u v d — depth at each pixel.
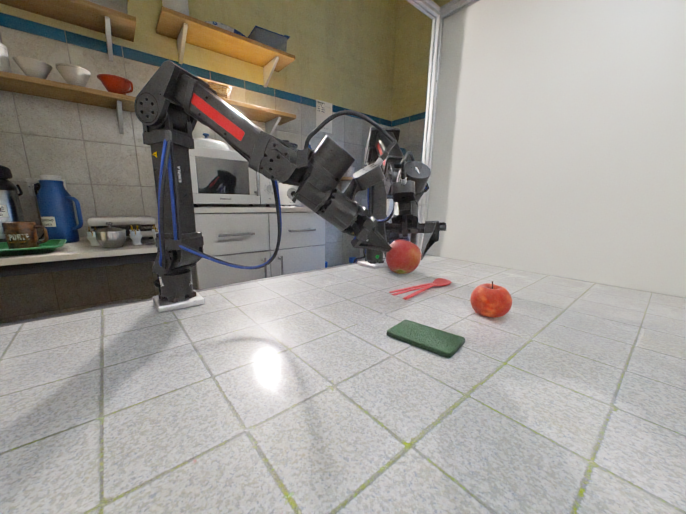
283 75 1.840
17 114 1.178
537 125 0.875
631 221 0.745
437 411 0.305
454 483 0.227
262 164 0.472
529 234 0.929
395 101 2.456
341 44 2.065
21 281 1.270
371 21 2.192
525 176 0.917
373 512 0.205
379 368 0.383
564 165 0.837
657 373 0.378
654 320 0.553
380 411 0.304
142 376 0.359
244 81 1.702
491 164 0.991
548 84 0.841
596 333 0.494
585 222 0.817
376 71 2.311
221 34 1.408
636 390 0.343
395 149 0.781
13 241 0.947
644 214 0.726
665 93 0.674
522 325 0.523
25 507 0.205
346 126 2.223
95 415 0.294
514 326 0.519
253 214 1.372
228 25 1.595
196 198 1.292
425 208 1.191
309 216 1.573
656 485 0.227
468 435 0.274
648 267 0.732
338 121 2.168
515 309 0.602
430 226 0.580
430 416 0.297
